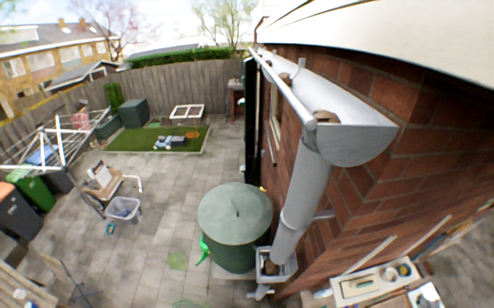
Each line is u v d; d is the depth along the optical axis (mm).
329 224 443
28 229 1489
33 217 1634
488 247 1072
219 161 3546
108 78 4629
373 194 286
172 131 4583
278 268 740
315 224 546
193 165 3442
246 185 1354
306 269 569
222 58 4814
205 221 1069
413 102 178
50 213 2061
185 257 1868
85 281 1328
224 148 3941
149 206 2532
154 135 4489
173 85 4954
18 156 1836
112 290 1340
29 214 1569
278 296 1083
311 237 568
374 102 270
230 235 981
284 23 631
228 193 1272
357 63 308
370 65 267
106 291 1308
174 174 3210
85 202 2213
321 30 319
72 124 3322
